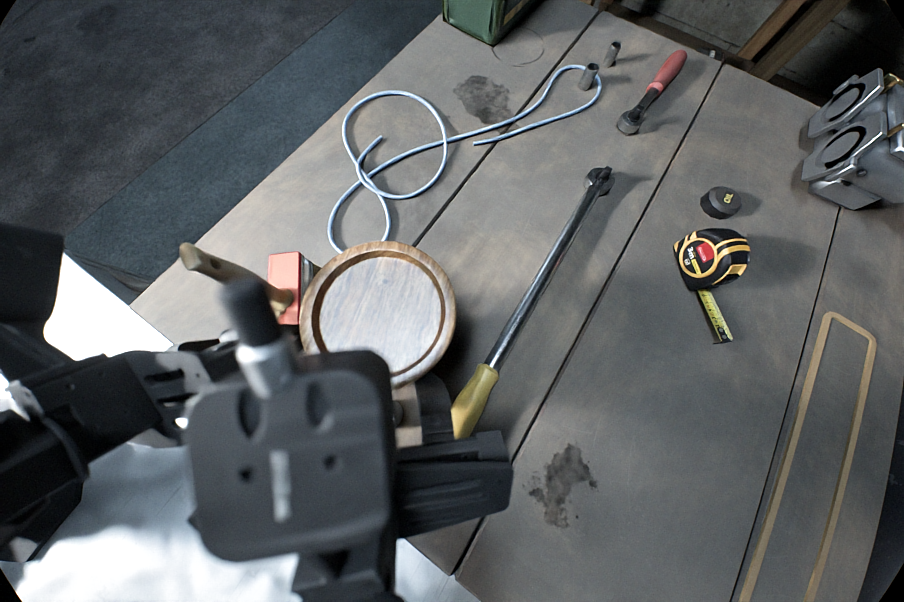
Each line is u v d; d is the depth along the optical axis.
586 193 0.374
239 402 0.067
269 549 0.069
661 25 1.482
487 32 0.458
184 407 0.154
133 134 1.435
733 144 0.427
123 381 0.153
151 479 0.352
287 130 1.466
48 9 1.733
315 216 0.373
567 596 0.261
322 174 0.393
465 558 0.269
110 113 1.473
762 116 0.446
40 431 0.130
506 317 0.338
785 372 0.327
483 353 0.325
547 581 0.264
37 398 0.127
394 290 0.221
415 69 0.458
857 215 0.395
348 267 0.225
